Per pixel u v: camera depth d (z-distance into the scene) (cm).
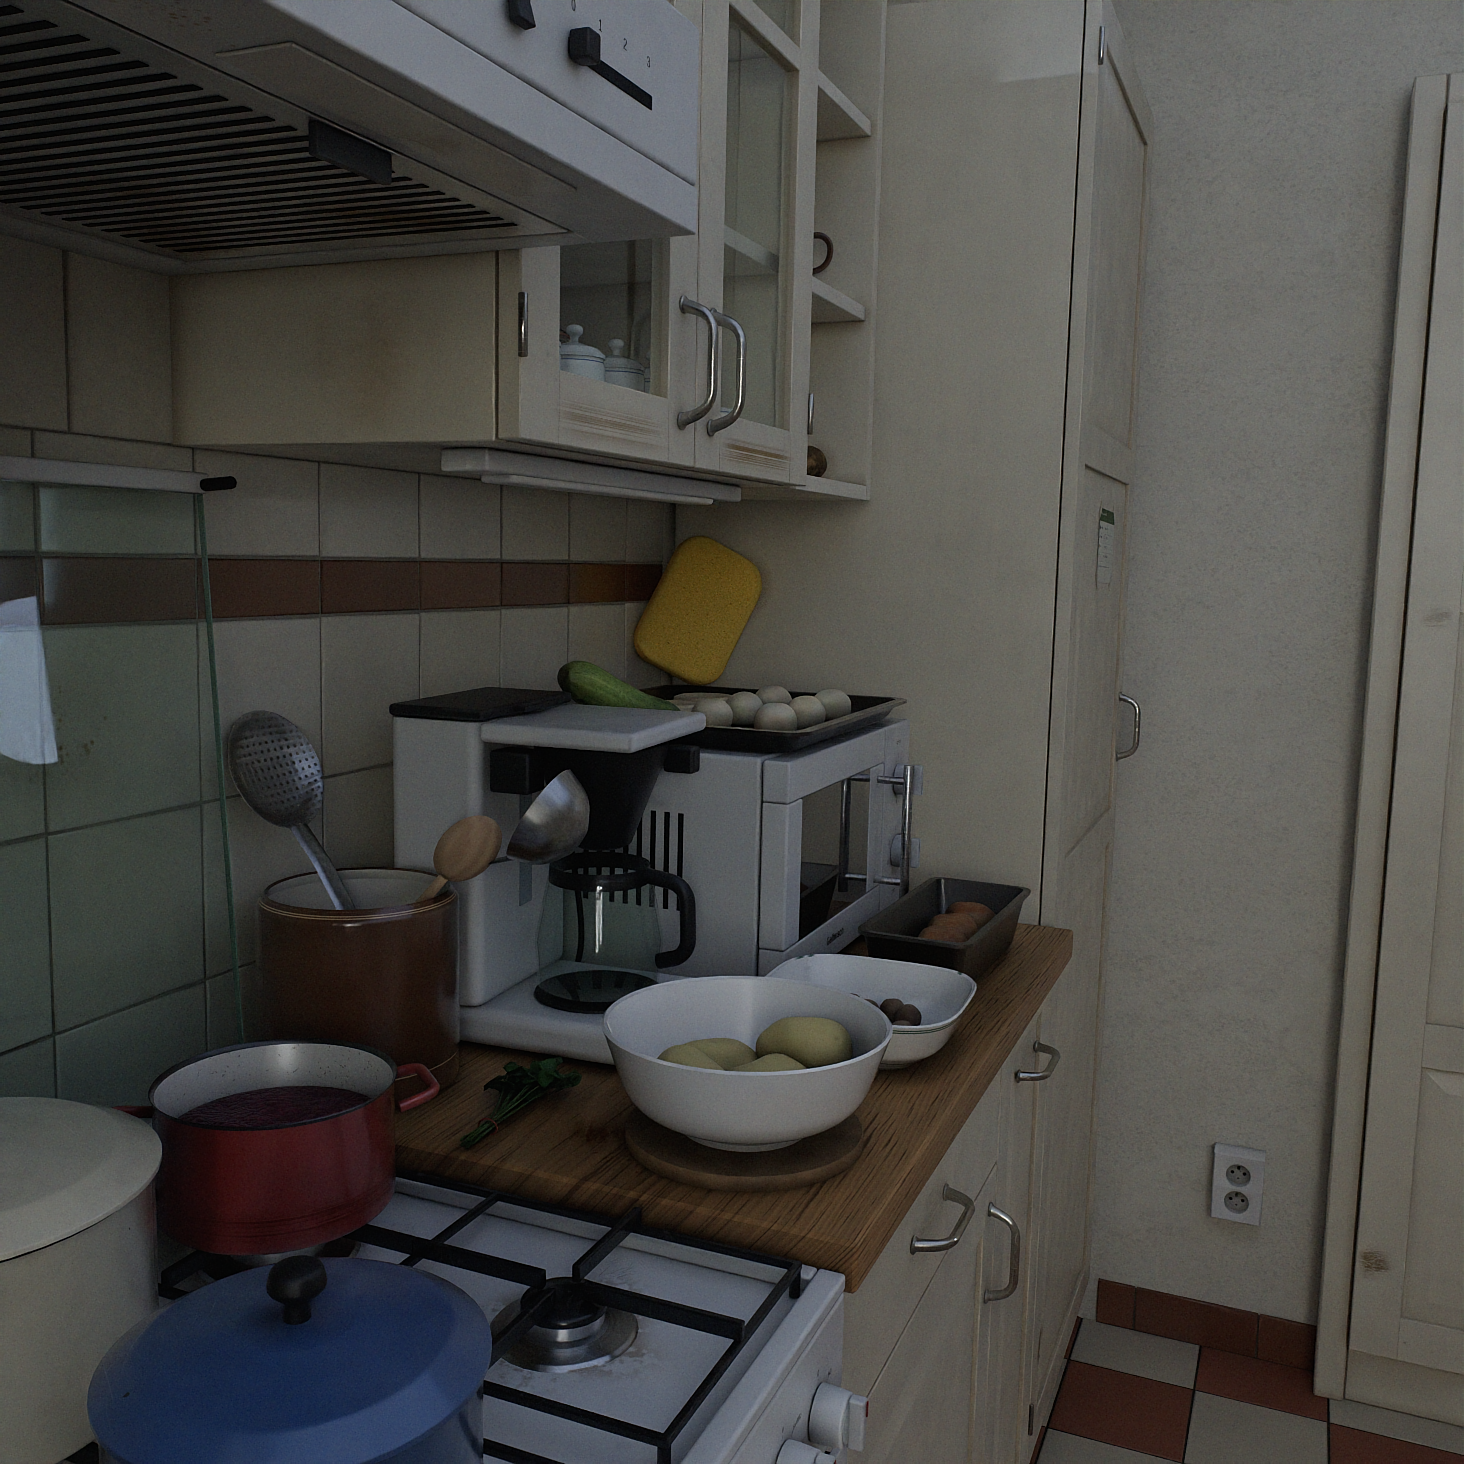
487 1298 91.1
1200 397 223.9
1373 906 213.7
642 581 187.4
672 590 184.3
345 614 130.8
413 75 61.7
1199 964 232.8
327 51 58.3
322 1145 89.2
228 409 107.1
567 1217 98.6
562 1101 116.2
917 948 143.9
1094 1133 232.8
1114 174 184.8
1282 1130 230.1
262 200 83.6
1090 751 199.9
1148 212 218.2
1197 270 222.1
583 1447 76.1
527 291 96.9
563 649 168.9
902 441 181.0
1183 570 227.6
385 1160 94.4
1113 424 200.9
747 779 139.7
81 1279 68.2
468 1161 105.1
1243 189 218.3
